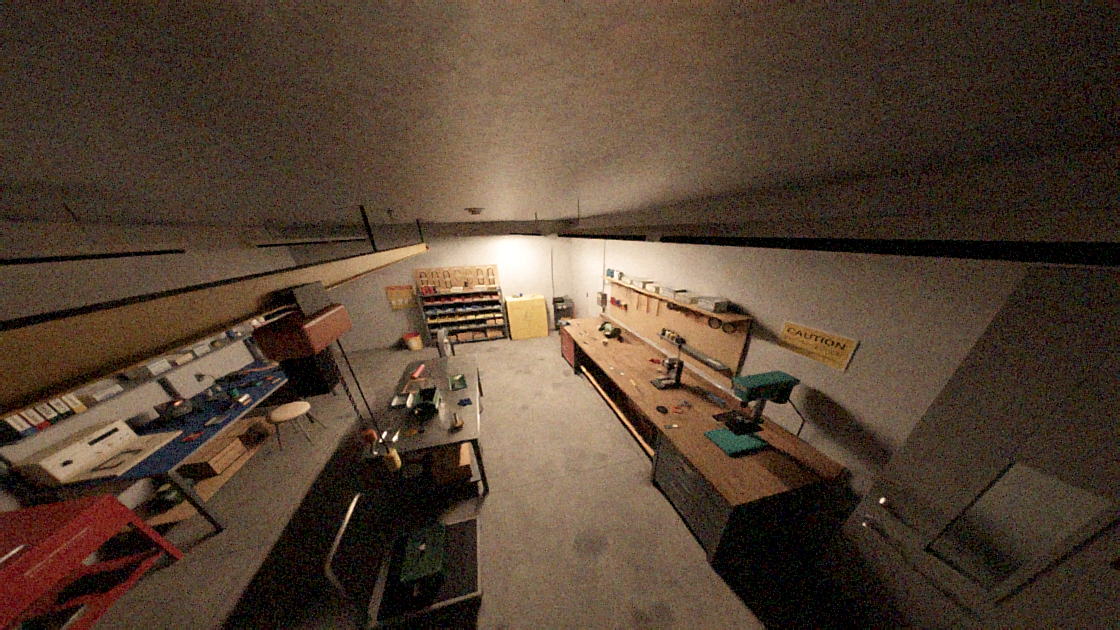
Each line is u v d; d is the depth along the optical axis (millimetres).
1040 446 884
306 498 2397
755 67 332
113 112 386
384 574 1732
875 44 296
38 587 1386
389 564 1784
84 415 2009
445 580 1690
